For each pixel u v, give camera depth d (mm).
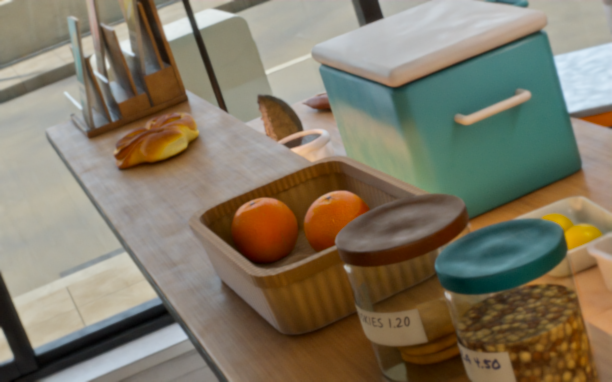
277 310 1268
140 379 2997
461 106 1803
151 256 1663
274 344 1277
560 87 1852
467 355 959
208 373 3045
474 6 1981
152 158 2100
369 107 1902
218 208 1515
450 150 1812
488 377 949
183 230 1723
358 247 1076
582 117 2404
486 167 1834
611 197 1752
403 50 1850
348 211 1387
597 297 1481
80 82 2505
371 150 1980
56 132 2622
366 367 1163
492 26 1816
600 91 2460
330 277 1260
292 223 1466
